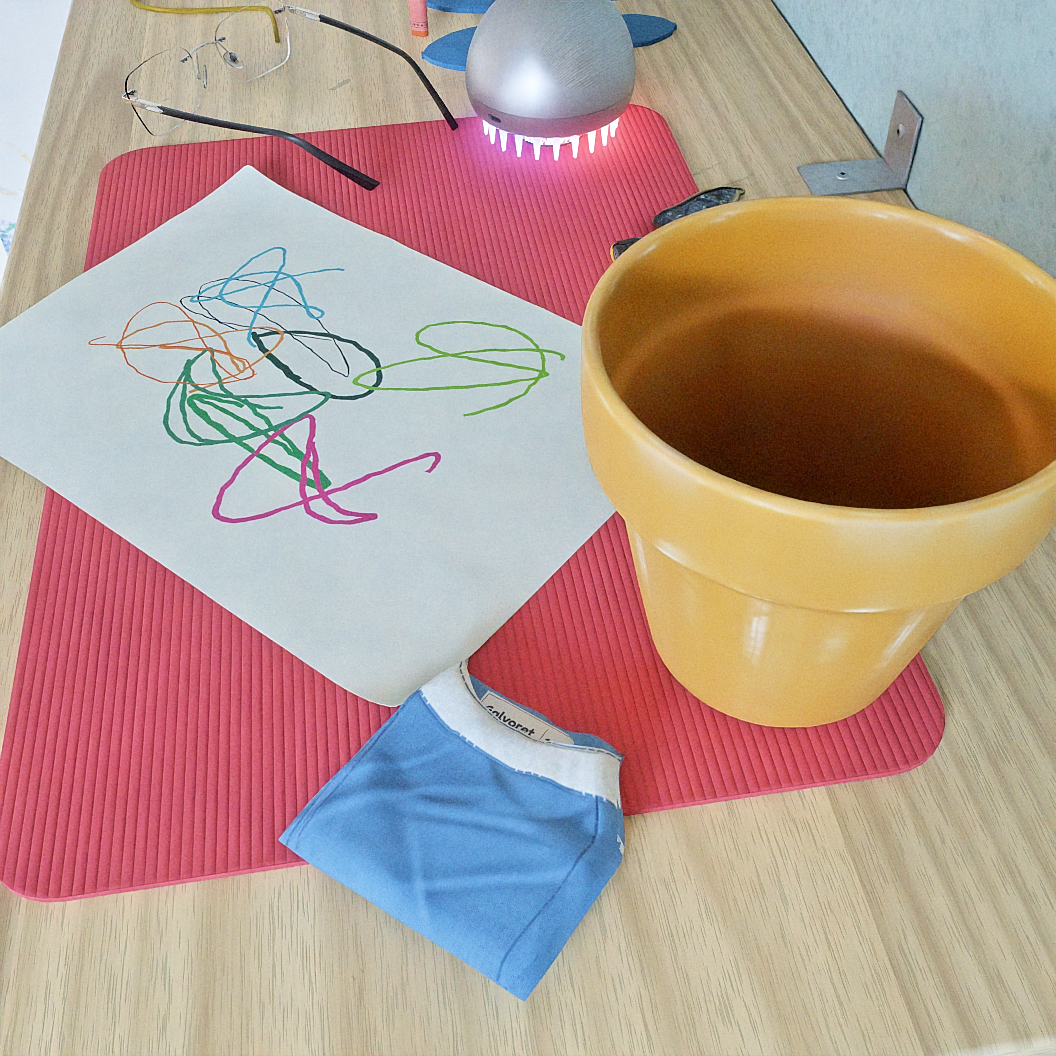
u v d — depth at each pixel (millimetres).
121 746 390
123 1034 330
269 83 709
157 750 389
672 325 380
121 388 513
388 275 567
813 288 389
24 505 471
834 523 279
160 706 401
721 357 395
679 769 381
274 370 520
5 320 554
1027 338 349
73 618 427
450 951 335
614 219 598
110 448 487
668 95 691
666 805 372
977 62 533
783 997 334
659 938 346
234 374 518
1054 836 366
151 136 669
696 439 409
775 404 411
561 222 597
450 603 428
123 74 720
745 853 364
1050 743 389
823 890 355
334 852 348
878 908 351
